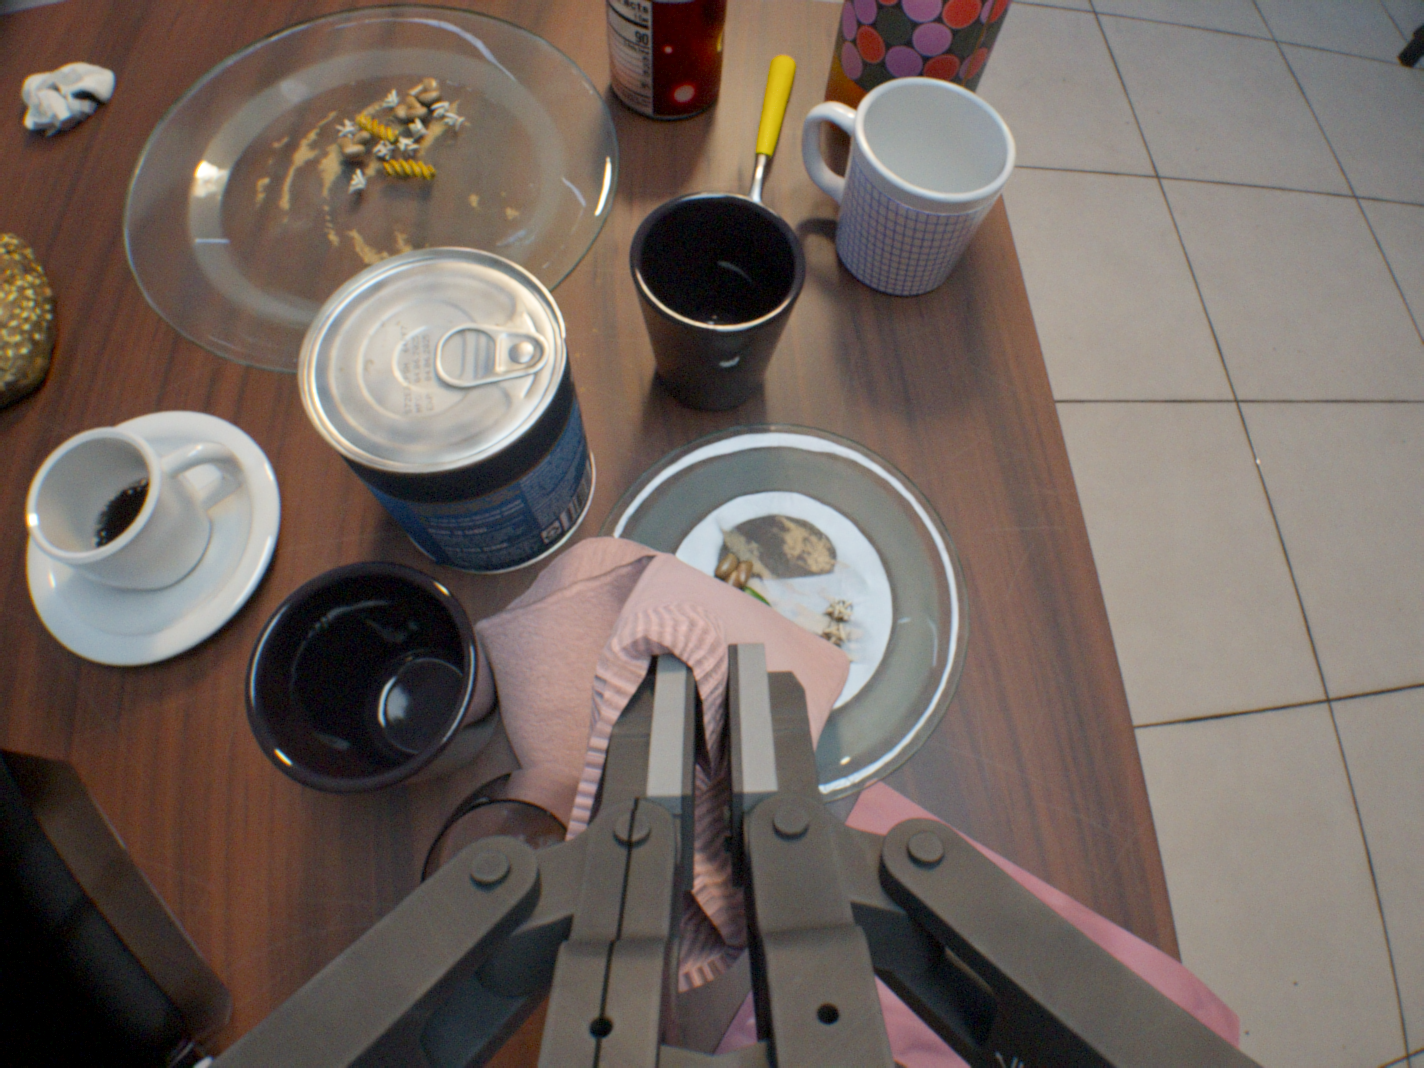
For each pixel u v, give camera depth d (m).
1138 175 1.640
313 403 0.256
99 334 0.362
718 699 0.143
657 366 0.386
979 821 0.339
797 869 0.106
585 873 0.103
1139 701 1.149
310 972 0.271
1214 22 1.956
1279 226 1.653
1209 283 1.540
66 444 0.283
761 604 0.311
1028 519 0.406
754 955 0.114
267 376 0.370
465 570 0.346
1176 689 1.167
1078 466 1.306
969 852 0.110
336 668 0.283
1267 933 1.030
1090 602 0.392
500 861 0.102
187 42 0.452
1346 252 1.659
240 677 0.311
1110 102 1.730
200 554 0.321
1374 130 1.886
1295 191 1.715
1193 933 1.017
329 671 0.279
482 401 0.267
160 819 0.282
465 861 0.103
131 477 0.317
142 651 0.295
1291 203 1.694
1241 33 1.958
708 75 0.465
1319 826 1.108
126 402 0.351
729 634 0.160
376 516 0.351
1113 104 1.728
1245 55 1.916
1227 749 1.139
